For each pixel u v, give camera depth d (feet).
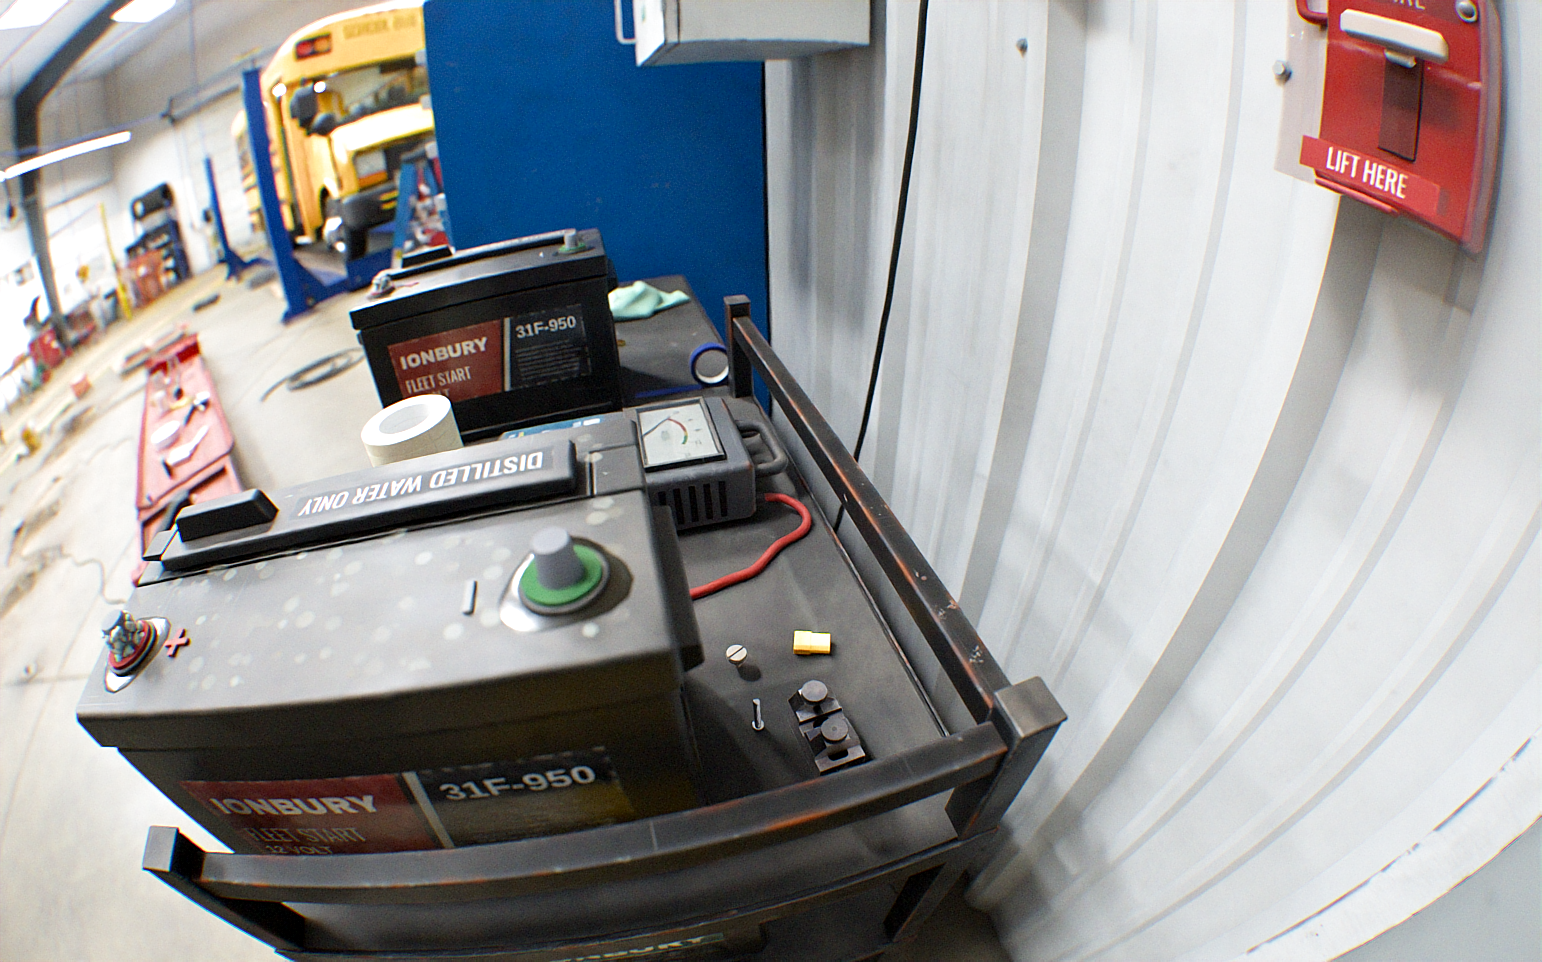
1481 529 0.587
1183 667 1.477
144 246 28.226
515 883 0.732
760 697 1.432
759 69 3.683
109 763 2.969
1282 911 1.008
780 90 3.717
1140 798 1.703
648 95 3.600
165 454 5.340
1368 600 0.883
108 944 1.643
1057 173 1.568
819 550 1.857
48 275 18.389
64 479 7.367
